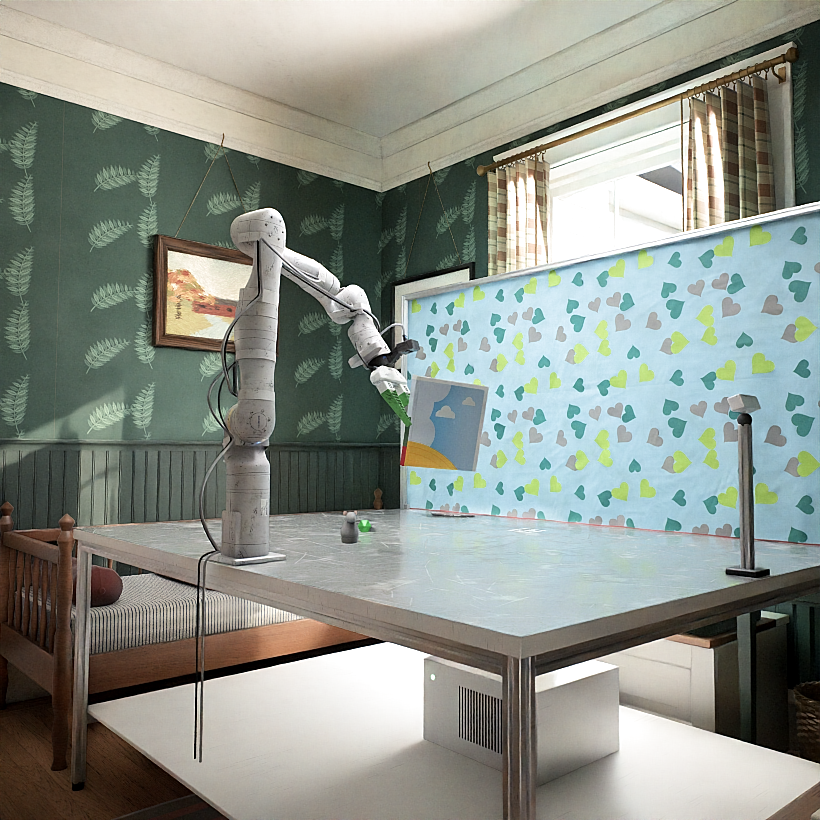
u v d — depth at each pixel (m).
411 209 4.143
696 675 2.267
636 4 2.983
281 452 3.835
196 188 3.592
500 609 1.146
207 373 3.592
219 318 3.635
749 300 2.095
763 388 2.059
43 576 2.548
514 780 0.988
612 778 1.779
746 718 2.175
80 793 2.195
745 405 1.463
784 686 2.530
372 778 1.773
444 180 3.955
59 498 3.132
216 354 3.626
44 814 2.069
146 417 3.390
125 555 1.990
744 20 2.783
